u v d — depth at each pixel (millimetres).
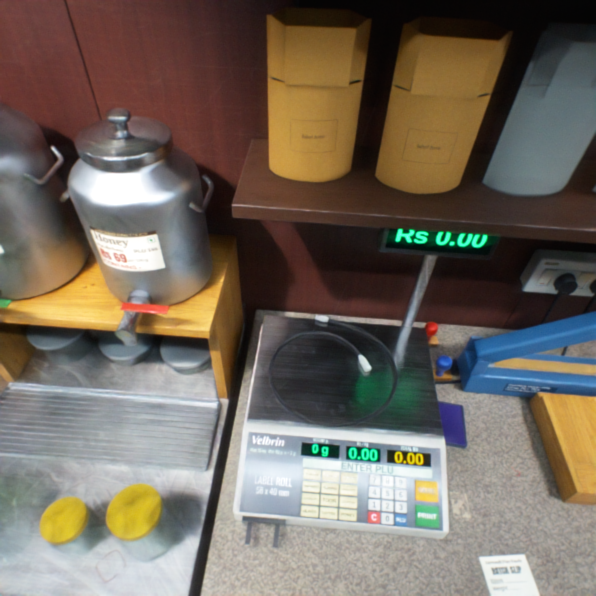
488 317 1012
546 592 668
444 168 602
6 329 887
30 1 612
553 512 748
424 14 588
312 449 717
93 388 909
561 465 769
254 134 728
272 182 637
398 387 779
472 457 809
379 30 606
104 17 620
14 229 634
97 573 698
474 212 602
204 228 697
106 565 706
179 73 667
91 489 785
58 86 695
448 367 875
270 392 763
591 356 982
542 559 698
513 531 725
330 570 676
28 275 690
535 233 593
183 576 699
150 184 580
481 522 732
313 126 579
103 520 751
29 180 607
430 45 490
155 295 692
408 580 671
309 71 532
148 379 945
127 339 648
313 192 623
